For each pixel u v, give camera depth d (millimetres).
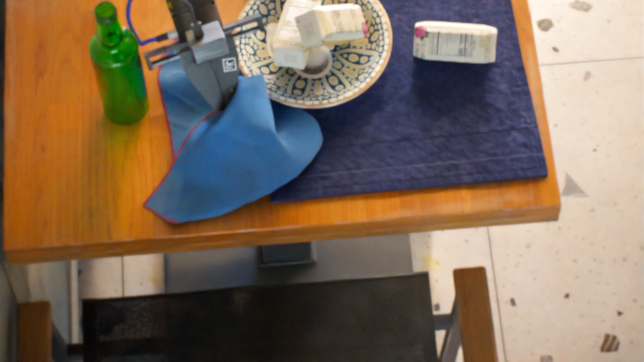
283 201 2331
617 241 3113
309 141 2346
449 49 2393
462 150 2358
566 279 3080
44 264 2758
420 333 2552
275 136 2308
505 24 2453
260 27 2322
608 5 3352
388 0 2477
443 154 2356
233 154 2318
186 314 2573
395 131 2375
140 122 2397
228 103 2332
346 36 2382
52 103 2415
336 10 2373
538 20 3340
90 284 3099
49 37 2466
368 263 3083
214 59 2321
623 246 3108
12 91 2425
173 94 2403
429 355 2538
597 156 3196
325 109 2394
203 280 3075
